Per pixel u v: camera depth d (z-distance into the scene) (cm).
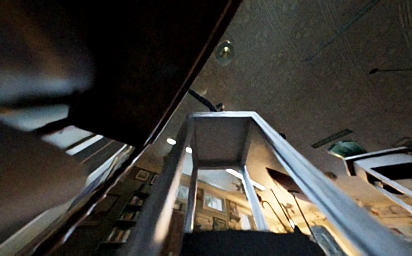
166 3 40.3
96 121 59.7
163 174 23.9
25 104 44.6
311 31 232.7
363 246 18.8
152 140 72.9
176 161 27.1
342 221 20.5
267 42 235.3
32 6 8.2
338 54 257.3
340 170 485.0
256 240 21.6
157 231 16.6
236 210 533.5
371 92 308.1
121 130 63.8
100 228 281.4
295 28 228.0
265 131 40.1
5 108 42.3
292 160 28.1
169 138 300.7
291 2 210.8
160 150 394.5
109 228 264.6
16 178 16.0
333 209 20.7
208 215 448.4
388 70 265.9
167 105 49.7
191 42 45.5
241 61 250.5
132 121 64.5
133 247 15.6
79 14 35.2
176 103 59.3
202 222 415.4
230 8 41.2
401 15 237.8
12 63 7.6
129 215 292.8
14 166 15.6
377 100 320.7
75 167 18.8
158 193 20.9
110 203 310.1
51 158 16.8
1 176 15.4
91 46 39.8
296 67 263.8
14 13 7.6
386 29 245.0
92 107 56.3
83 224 273.9
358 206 20.7
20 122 47.5
